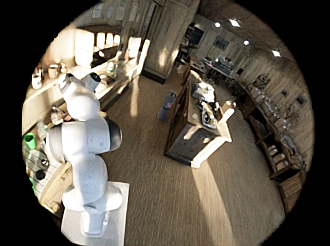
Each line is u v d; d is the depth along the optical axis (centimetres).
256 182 283.4
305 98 341.1
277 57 525.6
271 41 406.1
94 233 66.2
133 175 187.7
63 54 96.7
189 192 203.9
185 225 166.4
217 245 160.2
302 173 243.7
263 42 499.7
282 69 479.0
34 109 89.7
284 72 464.1
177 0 278.7
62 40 86.4
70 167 97.7
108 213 77.7
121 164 191.8
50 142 30.1
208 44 787.8
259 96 498.8
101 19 119.6
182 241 150.7
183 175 221.7
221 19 548.0
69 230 61.6
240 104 643.8
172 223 162.4
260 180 294.3
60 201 98.1
